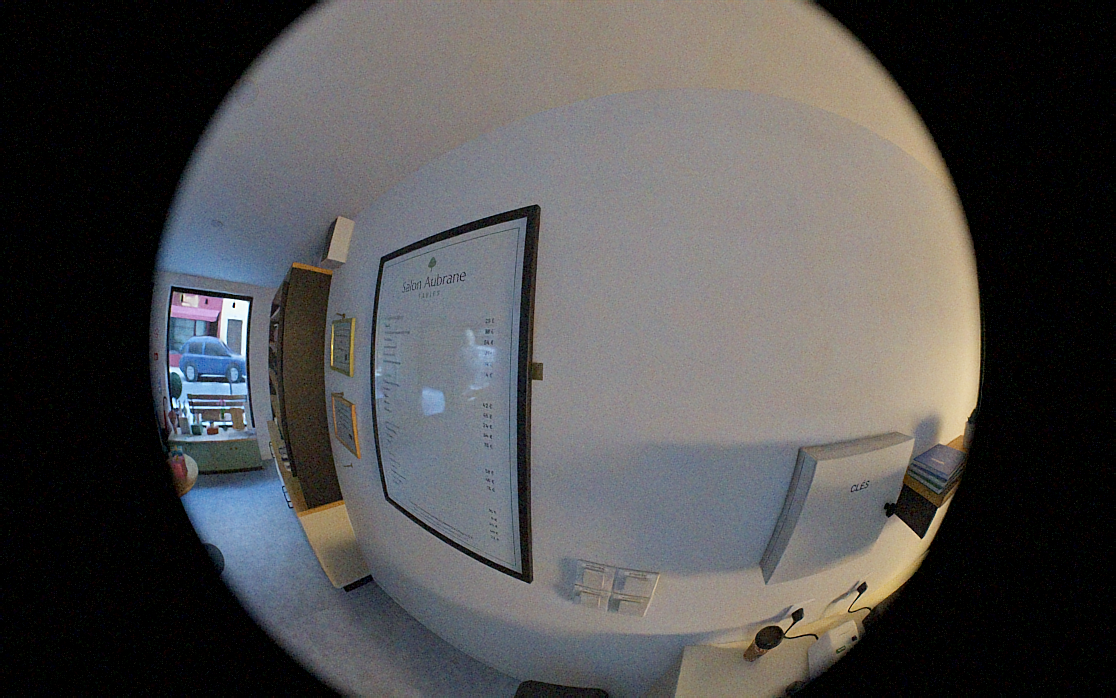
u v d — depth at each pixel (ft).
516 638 1.521
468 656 1.796
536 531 1.490
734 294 1.142
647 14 0.603
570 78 1.297
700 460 1.158
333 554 2.320
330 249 2.637
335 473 3.029
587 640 1.247
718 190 1.169
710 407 1.163
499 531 1.567
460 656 1.743
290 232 2.737
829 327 0.903
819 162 0.848
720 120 1.130
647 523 1.227
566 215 1.523
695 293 1.223
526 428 1.484
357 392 2.500
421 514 1.932
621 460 1.320
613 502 1.315
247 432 4.012
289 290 2.429
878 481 0.479
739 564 0.955
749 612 0.801
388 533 2.330
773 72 0.686
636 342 1.331
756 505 0.992
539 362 1.537
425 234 2.067
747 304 1.113
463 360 1.726
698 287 1.217
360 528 2.805
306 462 2.512
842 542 0.509
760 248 1.082
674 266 1.269
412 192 2.274
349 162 1.786
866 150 0.570
